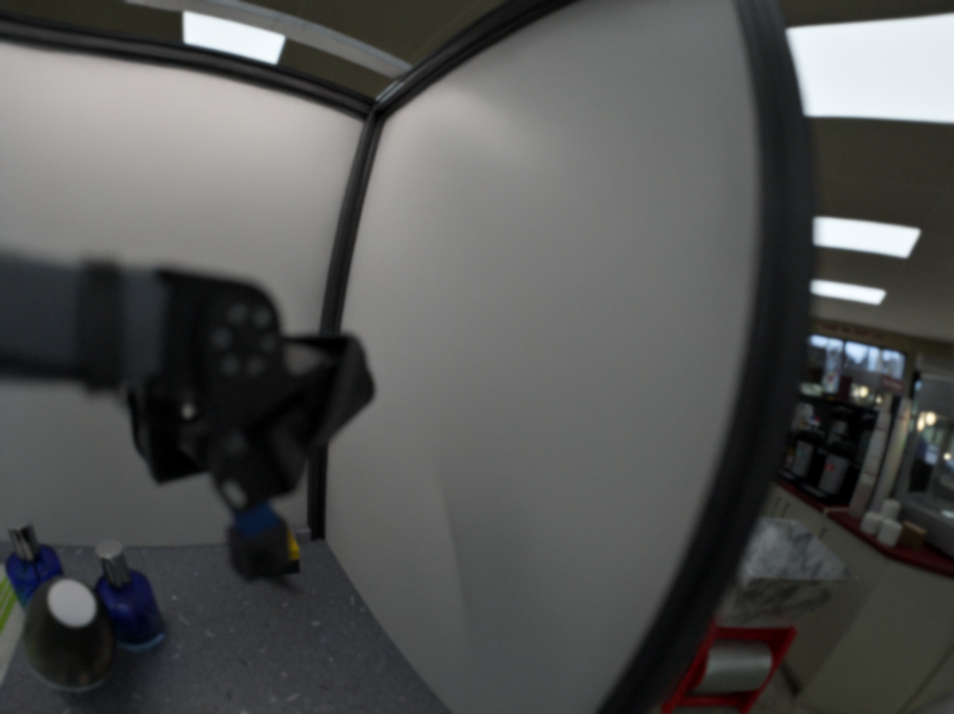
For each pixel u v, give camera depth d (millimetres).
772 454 121
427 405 362
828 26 492
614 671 185
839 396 2185
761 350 128
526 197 276
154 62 265
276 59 1287
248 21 271
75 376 74
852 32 449
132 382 105
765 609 846
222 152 399
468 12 1025
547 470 247
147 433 182
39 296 61
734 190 158
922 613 496
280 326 164
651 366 196
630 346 206
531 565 250
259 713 231
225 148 400
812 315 111
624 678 152
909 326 2864
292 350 204
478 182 324
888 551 699
